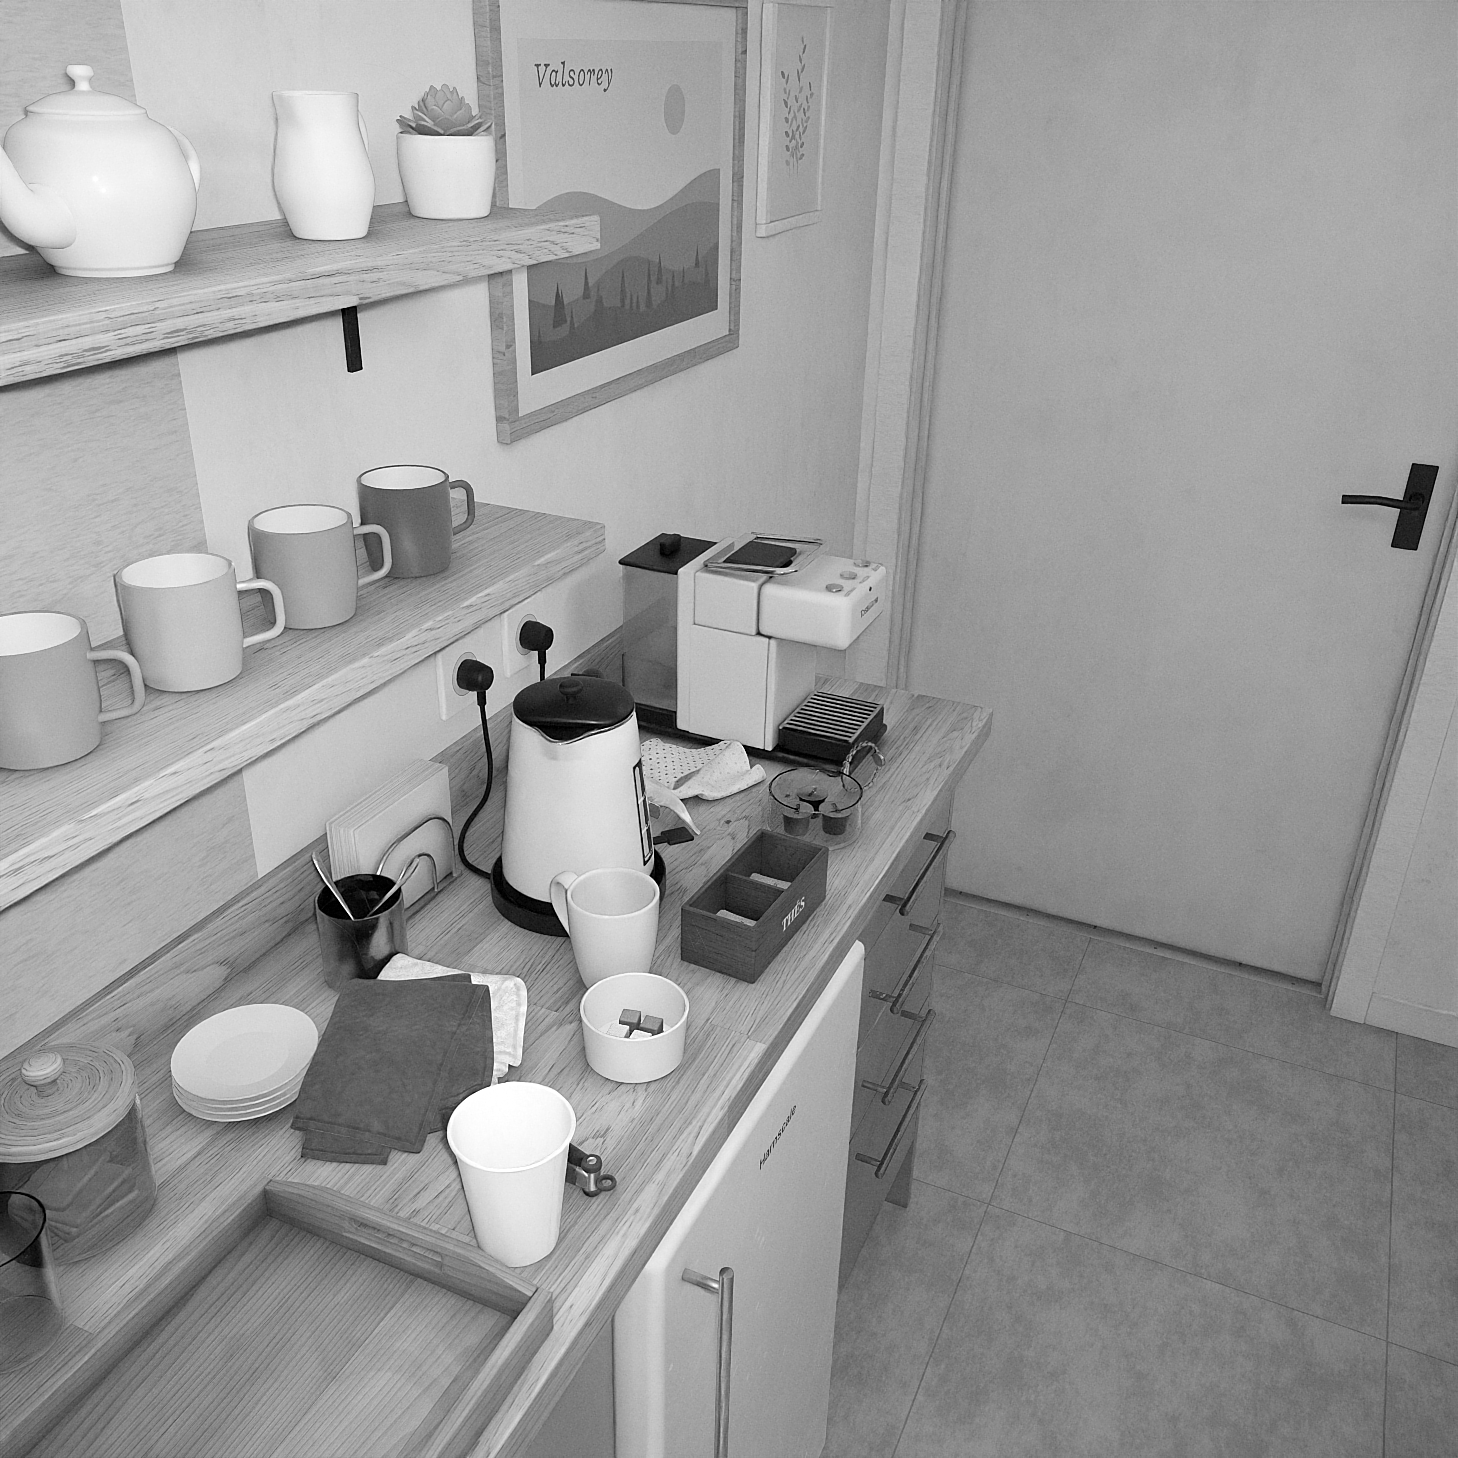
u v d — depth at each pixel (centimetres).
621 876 129.4
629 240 169.3
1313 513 247.3
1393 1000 268.4
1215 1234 223.8
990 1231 223.1
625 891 130.0
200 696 100.7
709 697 169.8
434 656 151.3
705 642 166.8
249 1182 106.9
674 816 158.2
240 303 88.2
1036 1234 222.8
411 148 116.3
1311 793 267.9
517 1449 90.1
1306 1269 218.0
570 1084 117.5
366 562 126.7
